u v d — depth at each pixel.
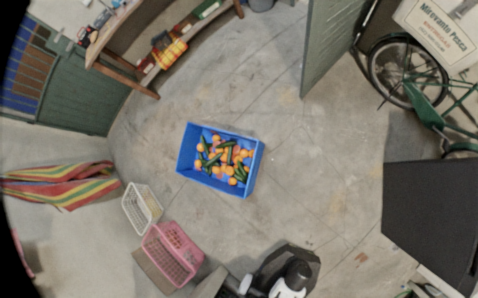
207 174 1.124
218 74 1.244
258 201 1.101
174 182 1.114
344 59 1.260
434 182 0.574
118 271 0.460
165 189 1.104
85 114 0.751
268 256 0.986
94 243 0.425
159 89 1.239
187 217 1.074
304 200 1.102
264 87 1.221
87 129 0.838
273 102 1.202
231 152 1.059
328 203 1.098
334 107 1.196
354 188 1.111
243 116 1.188
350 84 1.225
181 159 0.962
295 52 1.268
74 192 0.433
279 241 1.057
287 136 1.166
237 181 1.118
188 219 1.072
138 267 0.643
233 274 1.004
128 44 0.845
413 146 1.152
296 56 1.262
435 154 1.140
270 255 0.980
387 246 1.033
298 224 1.077
